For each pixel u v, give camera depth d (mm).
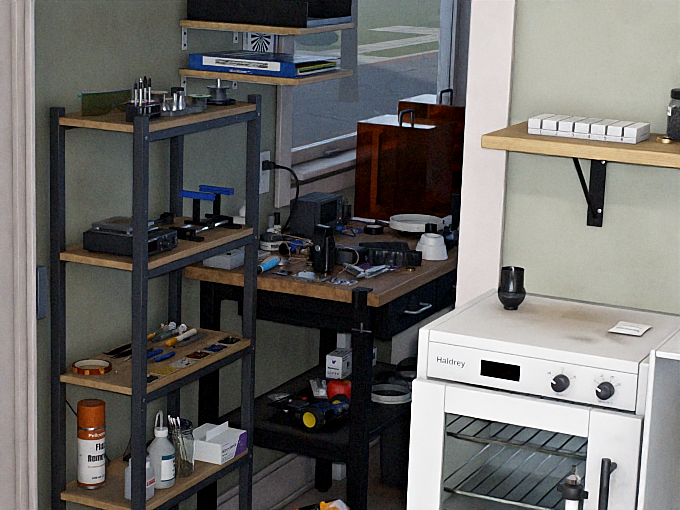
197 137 4087
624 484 2054
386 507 4778
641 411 2045
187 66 4000
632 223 2410
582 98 2409
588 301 2343
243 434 3960
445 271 4225
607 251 2435
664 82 2350
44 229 3542
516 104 2457
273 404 4197
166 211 3996
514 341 2114
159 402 4082
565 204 2451
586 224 2437
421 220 4625
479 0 2436
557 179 2449
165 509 3666
